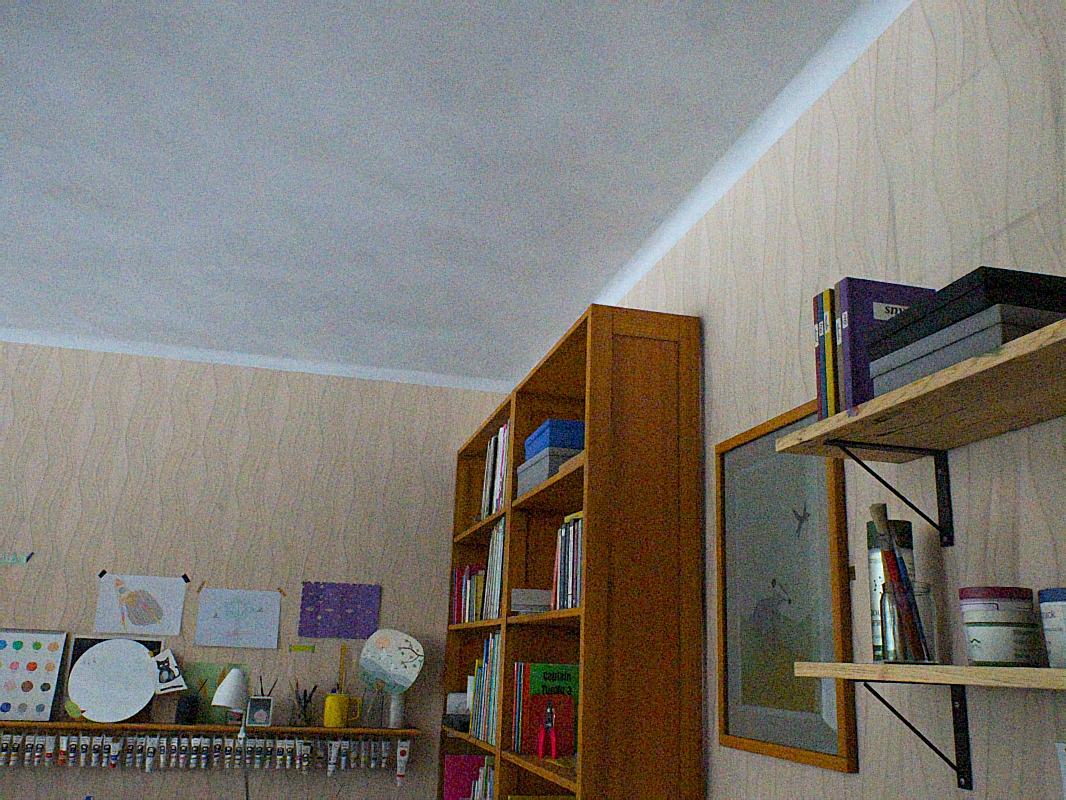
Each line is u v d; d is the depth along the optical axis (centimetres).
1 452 356.4
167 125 218.2
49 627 346.4
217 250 286.0
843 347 138.0
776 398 194.8
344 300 322.7
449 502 393.9
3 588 345.7
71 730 340.3
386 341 363.5
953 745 134.4
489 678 297.7
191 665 354.8
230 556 367.6
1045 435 123.6
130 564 358.2
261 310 335.3
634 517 217.7
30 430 360.7
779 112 202.2
